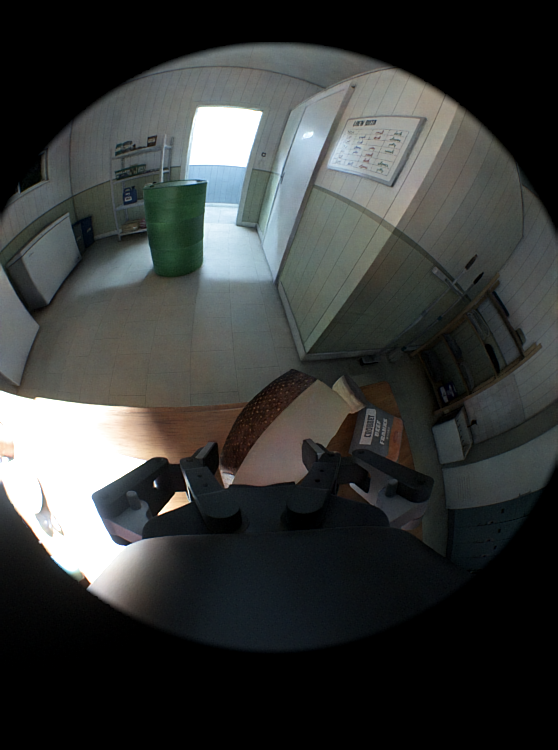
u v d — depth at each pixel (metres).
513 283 0.460
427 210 0.358
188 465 0.074
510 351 0.604
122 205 1.290
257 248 2.102
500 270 0.587
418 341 1.644
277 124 1.005
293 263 1.334
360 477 0.077
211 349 1.158
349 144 0.443
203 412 0.278
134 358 0.951
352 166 0.505
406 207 0.371
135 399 0.824
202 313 1.302
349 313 0.898
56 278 0.814
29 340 0.463
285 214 1.344
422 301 0.918
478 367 1.021
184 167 1.329
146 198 0.772
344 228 0.719
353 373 1.366
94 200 0.994
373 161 0.385
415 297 0.865
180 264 1.376
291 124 0.901
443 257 0.570
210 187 2.573
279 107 0.728
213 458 0.106
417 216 0.393
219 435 0.264
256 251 2.046
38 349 0.566
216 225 2.327
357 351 1.378
